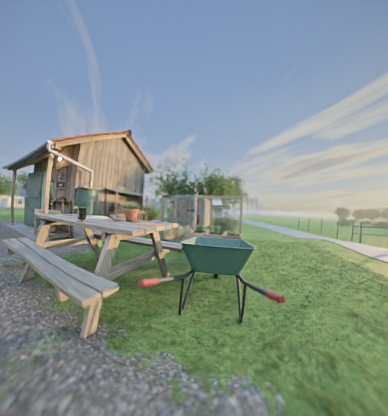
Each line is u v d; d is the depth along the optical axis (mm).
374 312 936
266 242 4372
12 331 679
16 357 574
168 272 2046
